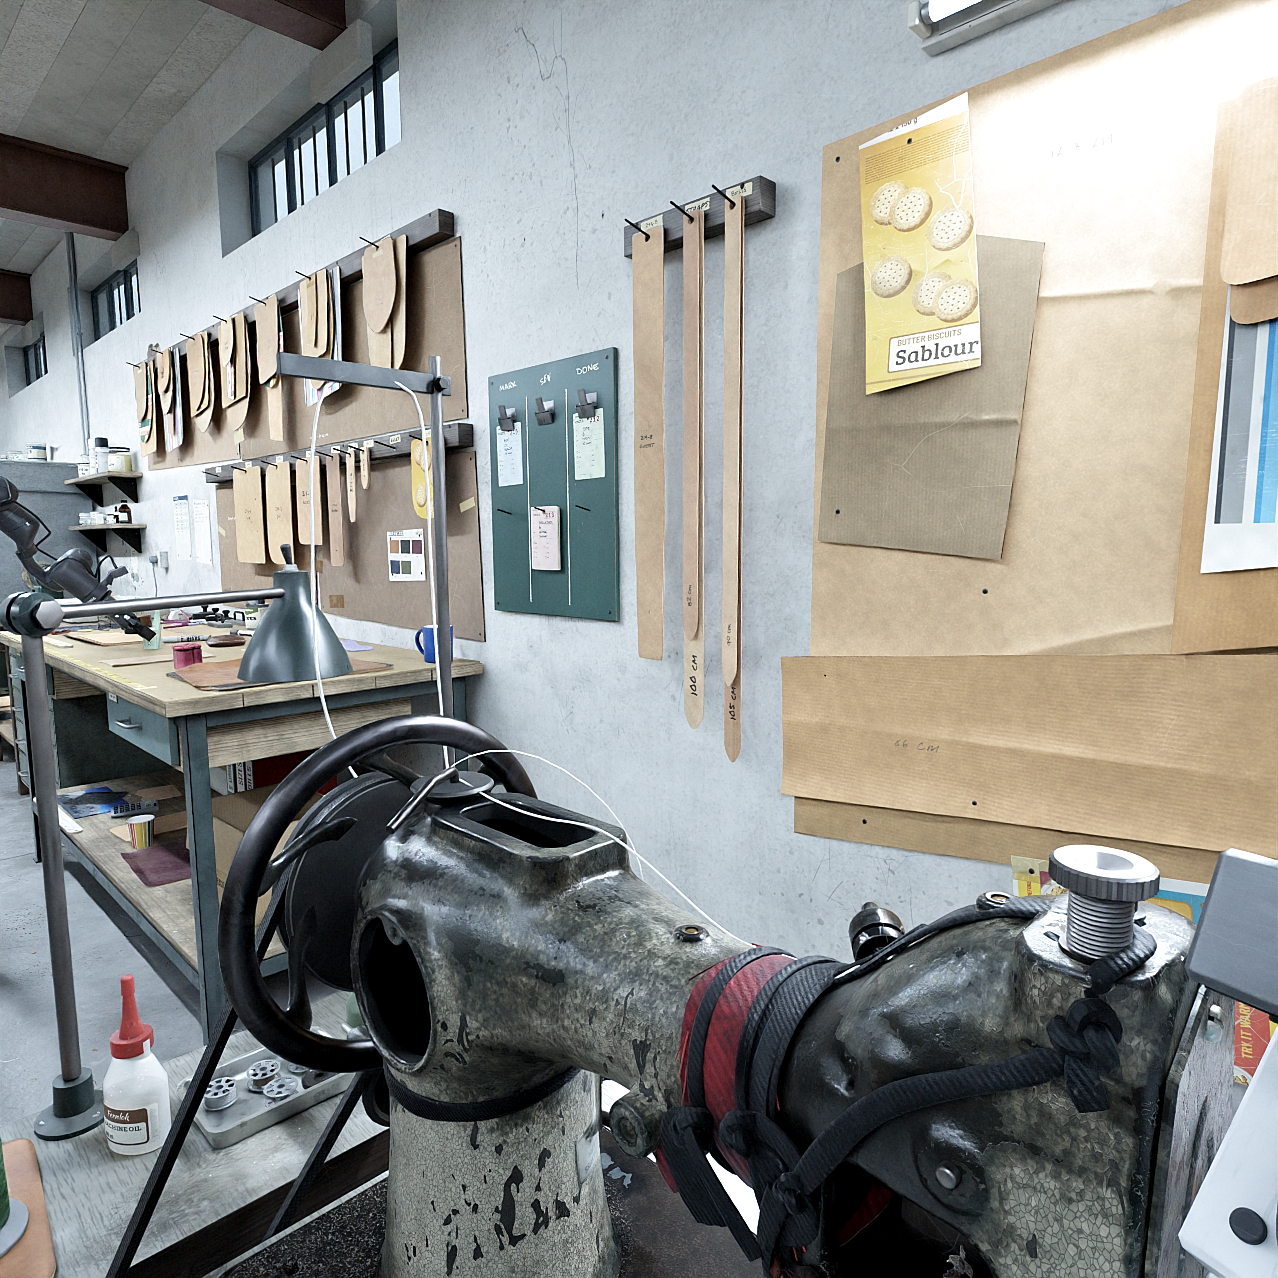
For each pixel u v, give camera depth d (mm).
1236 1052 1133
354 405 2696
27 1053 2020
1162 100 1102
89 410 4965
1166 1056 222
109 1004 2232
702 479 1641
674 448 1761
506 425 2121
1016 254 1236
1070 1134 231
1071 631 1235
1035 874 1304
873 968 324
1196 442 1093
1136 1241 220
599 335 1889
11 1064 1978
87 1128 647
